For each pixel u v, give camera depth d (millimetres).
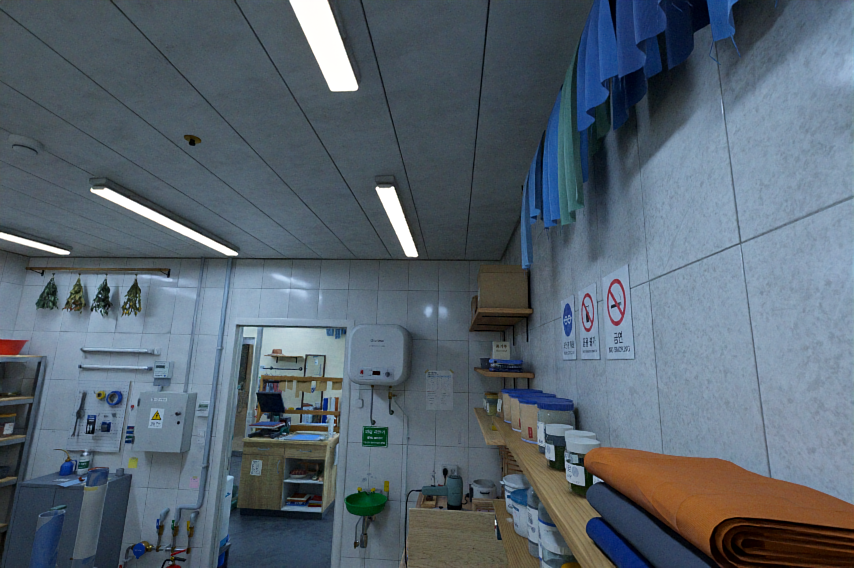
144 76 1208
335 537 2956
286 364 7595
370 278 3323
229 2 947
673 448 672
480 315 2036
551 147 1019
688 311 633
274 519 4579
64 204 2283
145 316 3399
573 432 806
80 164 1789
